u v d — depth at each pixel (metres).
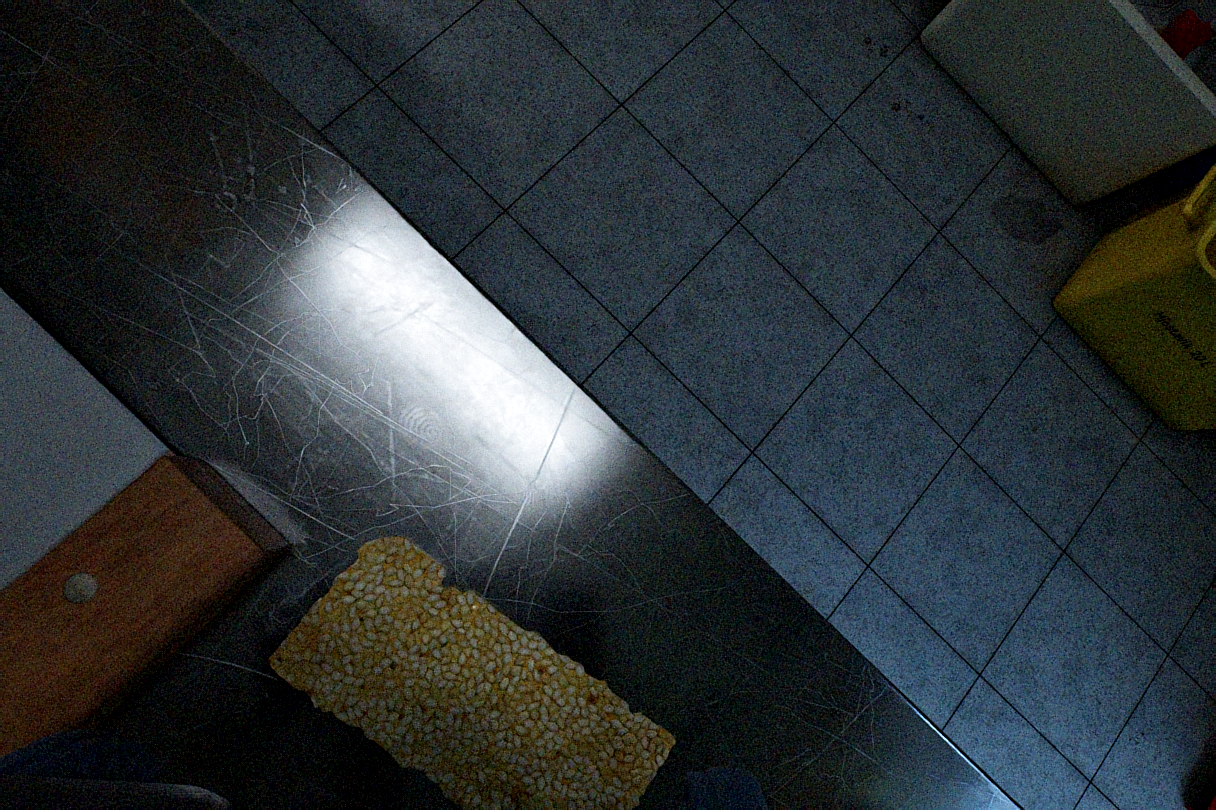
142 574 0.124
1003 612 1.077
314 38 0.959
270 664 0.140
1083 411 1.155
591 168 1.022
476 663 0.148
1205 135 0.971
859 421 1.064
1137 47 0.948
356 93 0.962
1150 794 1.092
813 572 1.019
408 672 0.144
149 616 0.124
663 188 1.042
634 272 1.016
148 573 0.124
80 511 0.132
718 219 1.055
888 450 1.069
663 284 1.024
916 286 1.115
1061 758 1.067
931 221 1.137
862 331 1.084
